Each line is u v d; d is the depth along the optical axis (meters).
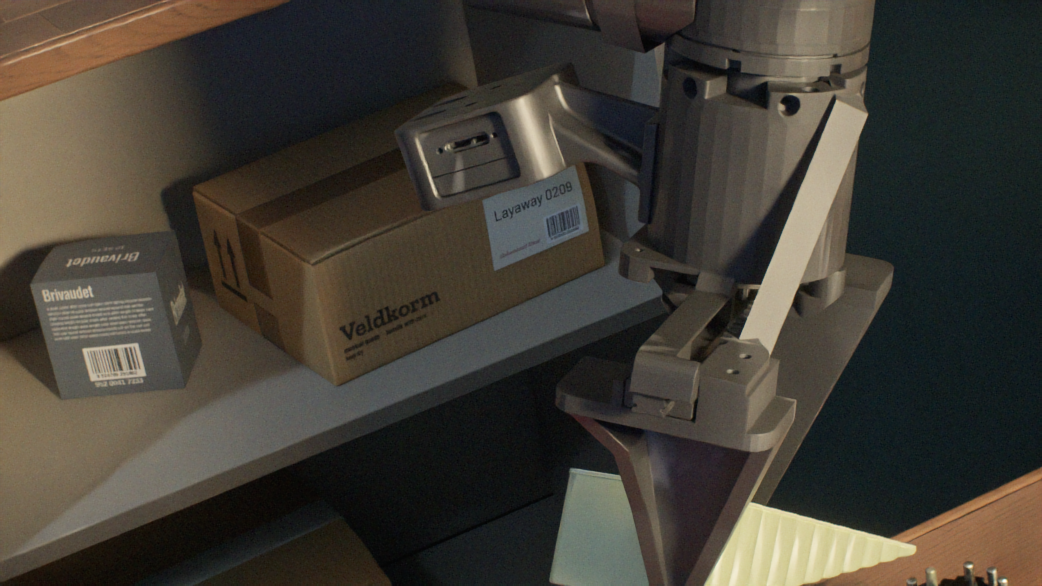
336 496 2.635
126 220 2.425
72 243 2.297
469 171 0.770
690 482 0.748
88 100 2.367
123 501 2.116
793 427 0.826
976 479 2.000
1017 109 1.775
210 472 2.135
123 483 2.142
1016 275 1.849
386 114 2.411
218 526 2.417
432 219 2.224
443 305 2.257
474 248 2.255
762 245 0.739
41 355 2.368
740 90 0.735
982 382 1.942
